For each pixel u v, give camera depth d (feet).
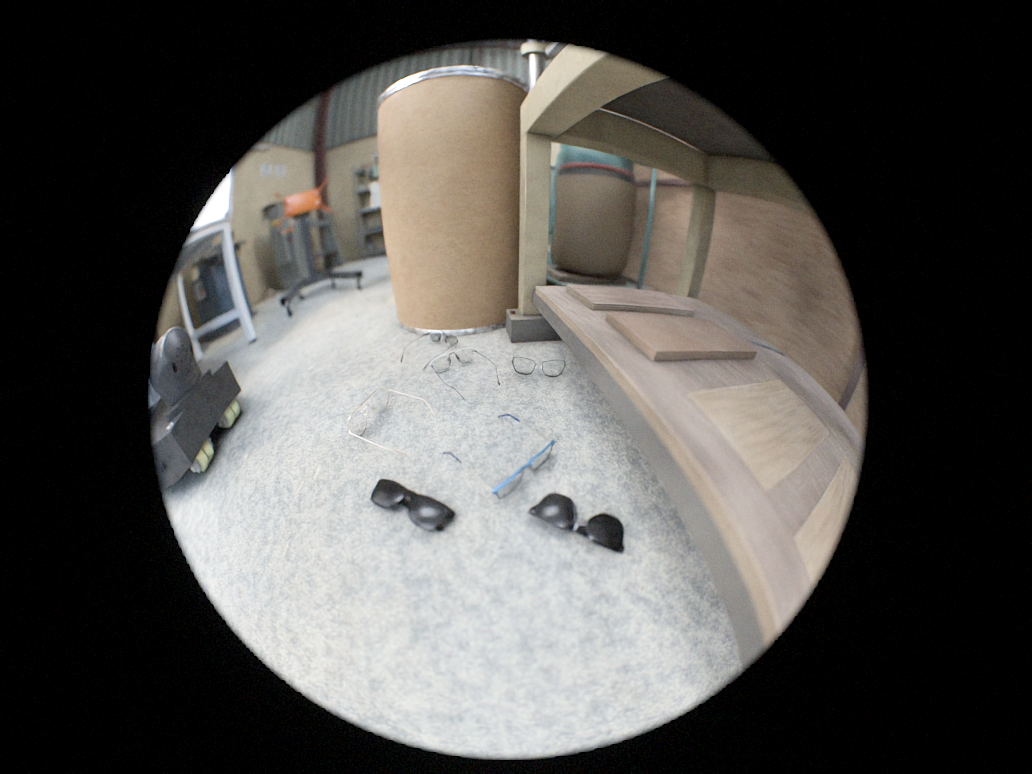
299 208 3.801
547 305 1.944
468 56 5.052
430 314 2.575
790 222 1.190
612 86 0.508
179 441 0.732
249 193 4.145
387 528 1.044
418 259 2.209
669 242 3.662
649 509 1.118
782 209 1.206
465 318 2.613
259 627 0.443
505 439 1.524
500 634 0.707
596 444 1.485
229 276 2.258
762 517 0.450
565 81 0.581
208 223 1.204
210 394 1.153
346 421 1.619
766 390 0.948
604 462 1.375
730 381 1.006
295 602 0.647
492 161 1.702
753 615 0.286
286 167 5.667
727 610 0.389
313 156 7.365
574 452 1.440
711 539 0.537
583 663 0.590
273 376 2.147
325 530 0.981
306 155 6.709
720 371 1.079
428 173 1.652
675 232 3.412
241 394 1.882
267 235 6.414
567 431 1.576
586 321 1.494
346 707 0.303
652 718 0.286
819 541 0.288
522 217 1.937
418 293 2.452
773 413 0.799
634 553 0.946
